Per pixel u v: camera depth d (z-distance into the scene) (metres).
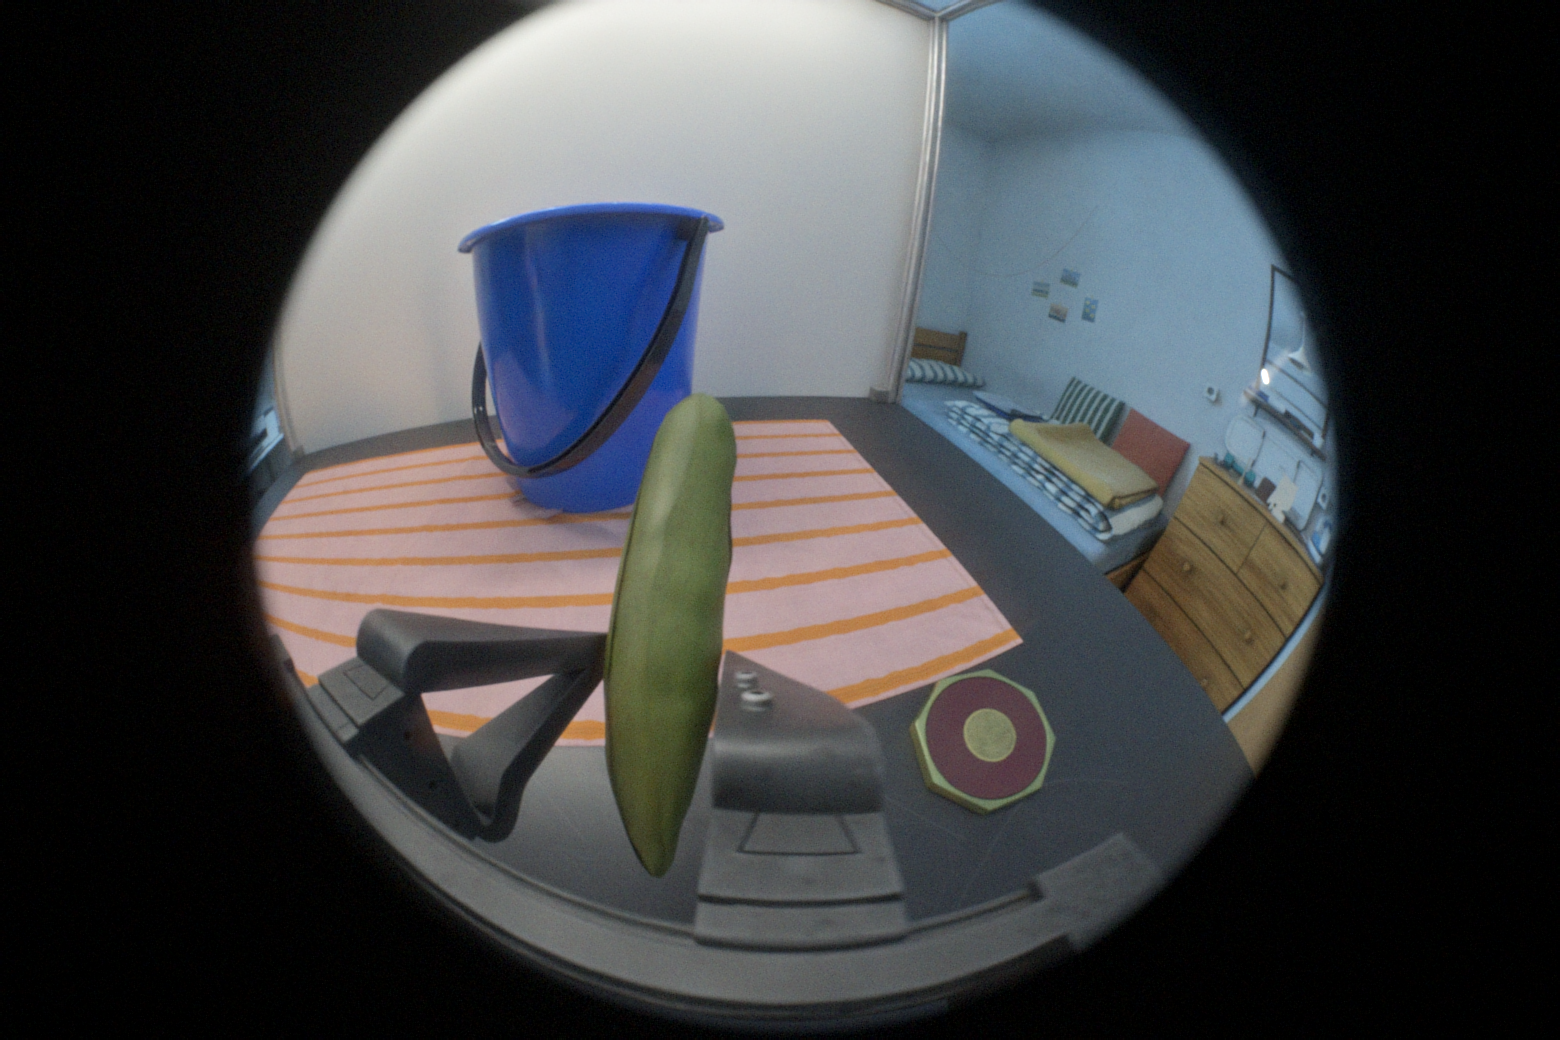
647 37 0.232
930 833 0.133
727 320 0.568
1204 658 0.694
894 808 0.148
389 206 0.216
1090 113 0.791
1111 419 1.455
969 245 2.213
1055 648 0.243
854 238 0.542
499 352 0.233
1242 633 0.545
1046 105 0.949
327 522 0.214
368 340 0.324
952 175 1.873
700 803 0.144
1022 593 0.298
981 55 0.740
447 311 0.386
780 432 0.529
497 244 0.180
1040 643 0.248
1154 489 1.074
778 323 0.595
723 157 0.412
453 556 0.246
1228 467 0.757
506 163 0.295
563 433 0.278
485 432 0.309
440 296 0.366
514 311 0.212
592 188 0.380
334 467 0.306
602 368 0.264
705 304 0.543
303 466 0.281
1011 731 0.178
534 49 0.163
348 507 0.249
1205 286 0.774
